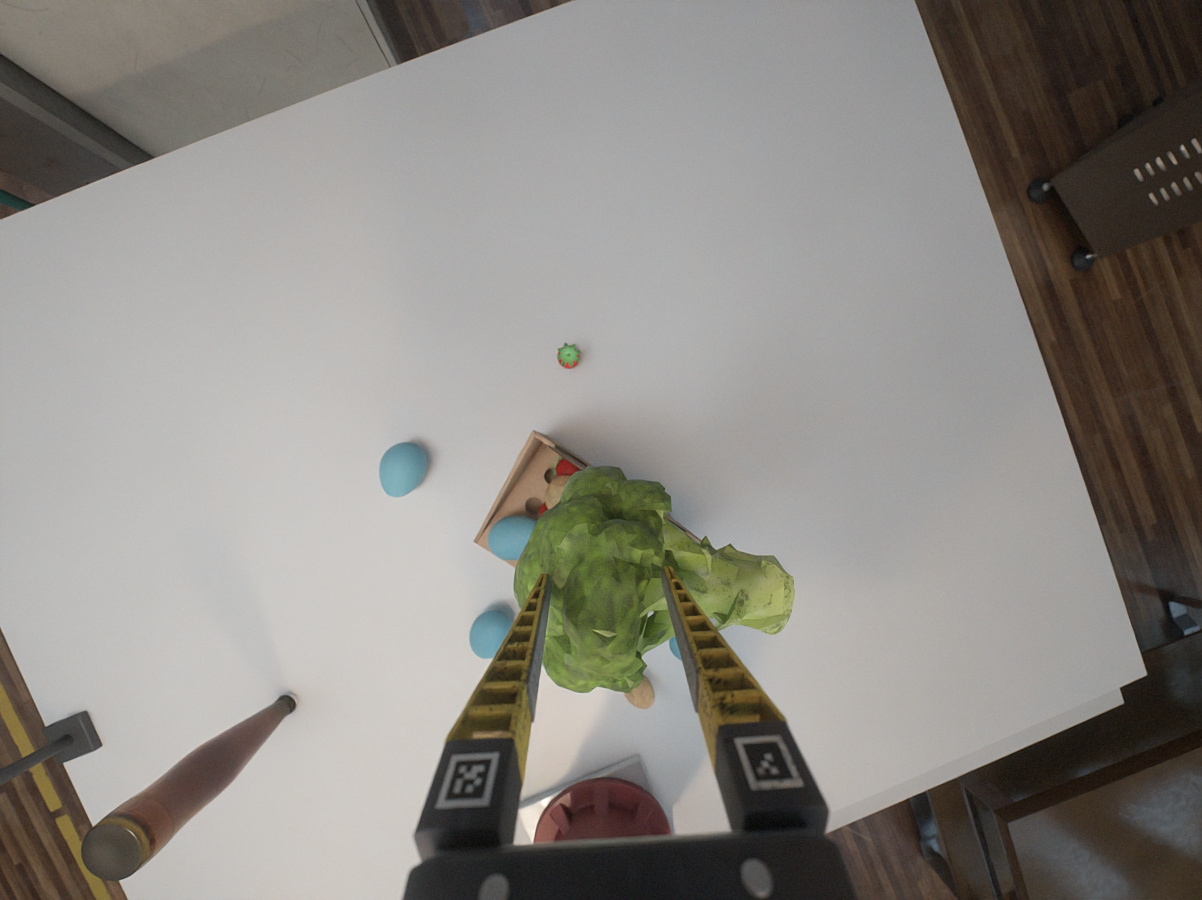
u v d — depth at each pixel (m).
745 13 0.581
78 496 0.569
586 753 0.603
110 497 0.571
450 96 0.571
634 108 0.580
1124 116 1.351
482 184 0.576
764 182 0.589
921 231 0.598
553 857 0.083
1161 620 1.414
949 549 0.613
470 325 0.581
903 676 0.616
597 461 0.592
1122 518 1.399
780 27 0.583
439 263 0.577
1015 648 0.621
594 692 0.601
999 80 1.342
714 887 0.077
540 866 0.082
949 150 0.596
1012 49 1.340
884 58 0.589
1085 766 1.245
